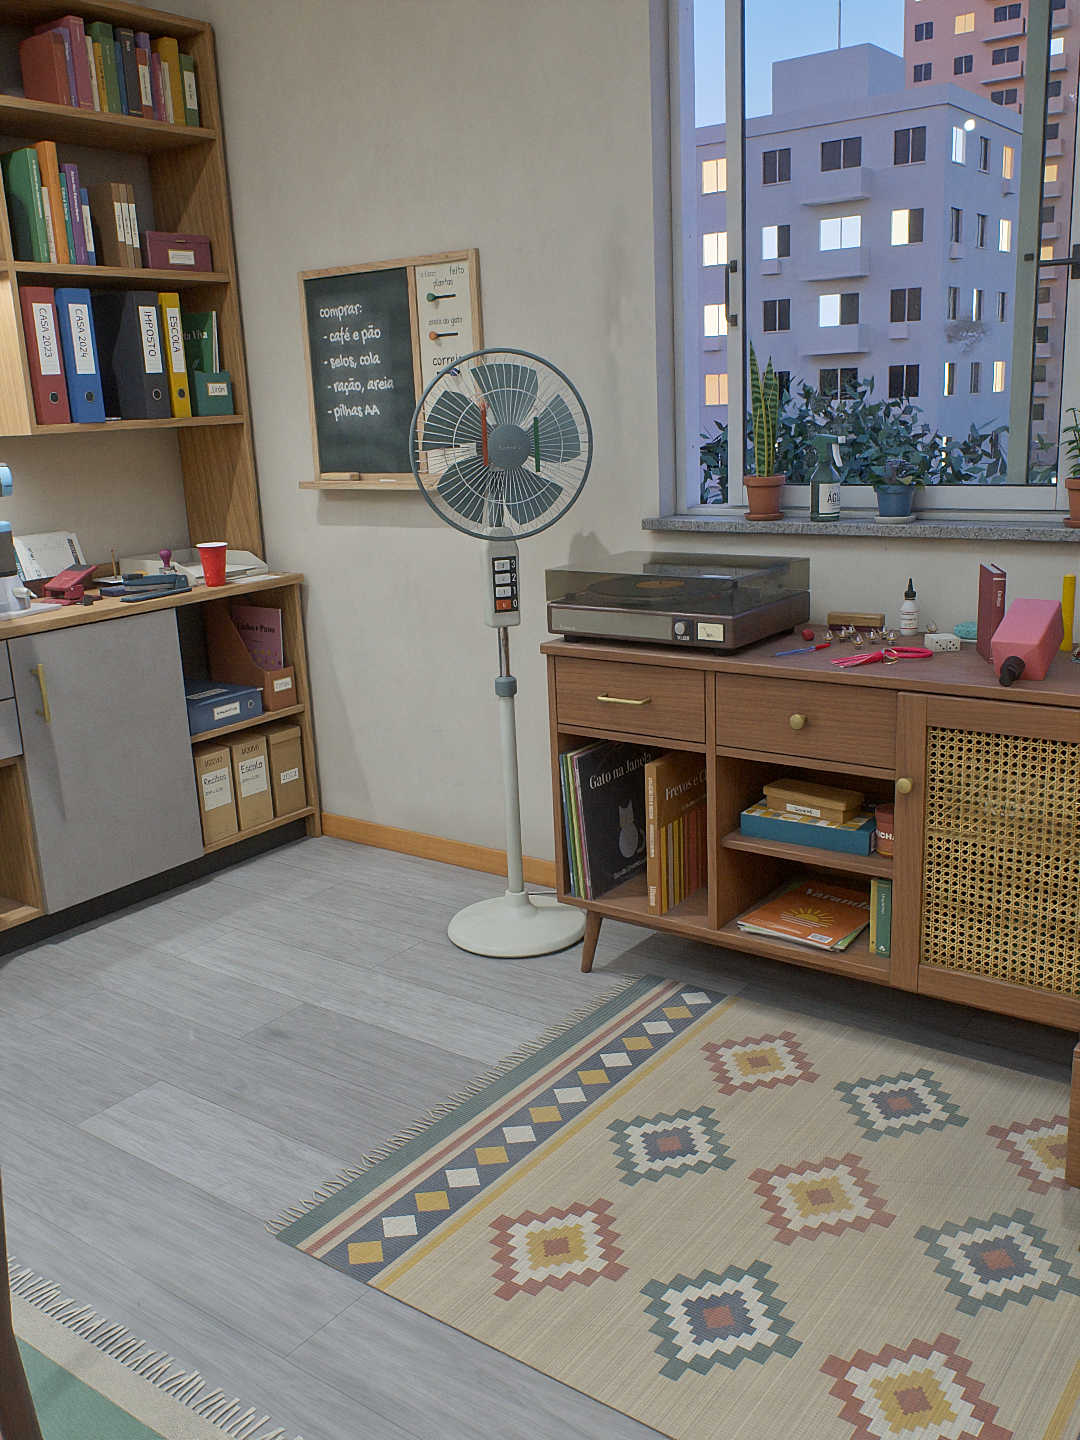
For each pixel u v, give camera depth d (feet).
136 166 11.623
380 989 9.191
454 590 10.870
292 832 12.388
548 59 9.201
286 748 12.074
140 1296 6.109
